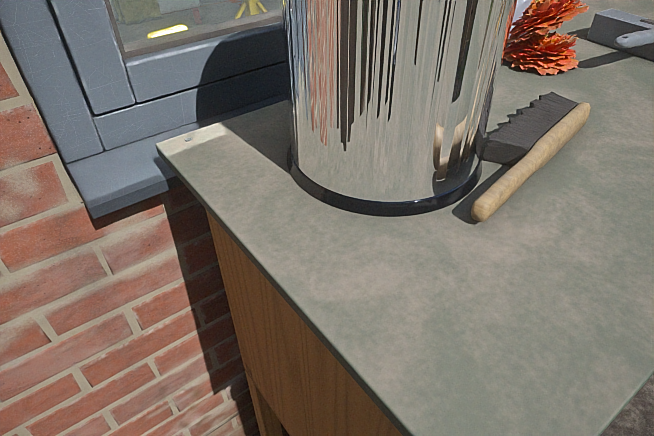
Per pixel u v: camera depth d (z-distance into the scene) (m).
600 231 0.461
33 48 0.537
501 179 0.479
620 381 0.336
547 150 0.525
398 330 0.374
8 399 0.720
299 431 0.784
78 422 0.837
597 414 0.318
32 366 0.712
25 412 0.751
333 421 0.592
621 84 0.721
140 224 0.693
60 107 0.588
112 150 0.658
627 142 0.589
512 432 0.309
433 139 0.434
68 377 0.768
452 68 0.391
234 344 0.999
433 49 0.375
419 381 0.339
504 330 0.372
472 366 0.348
